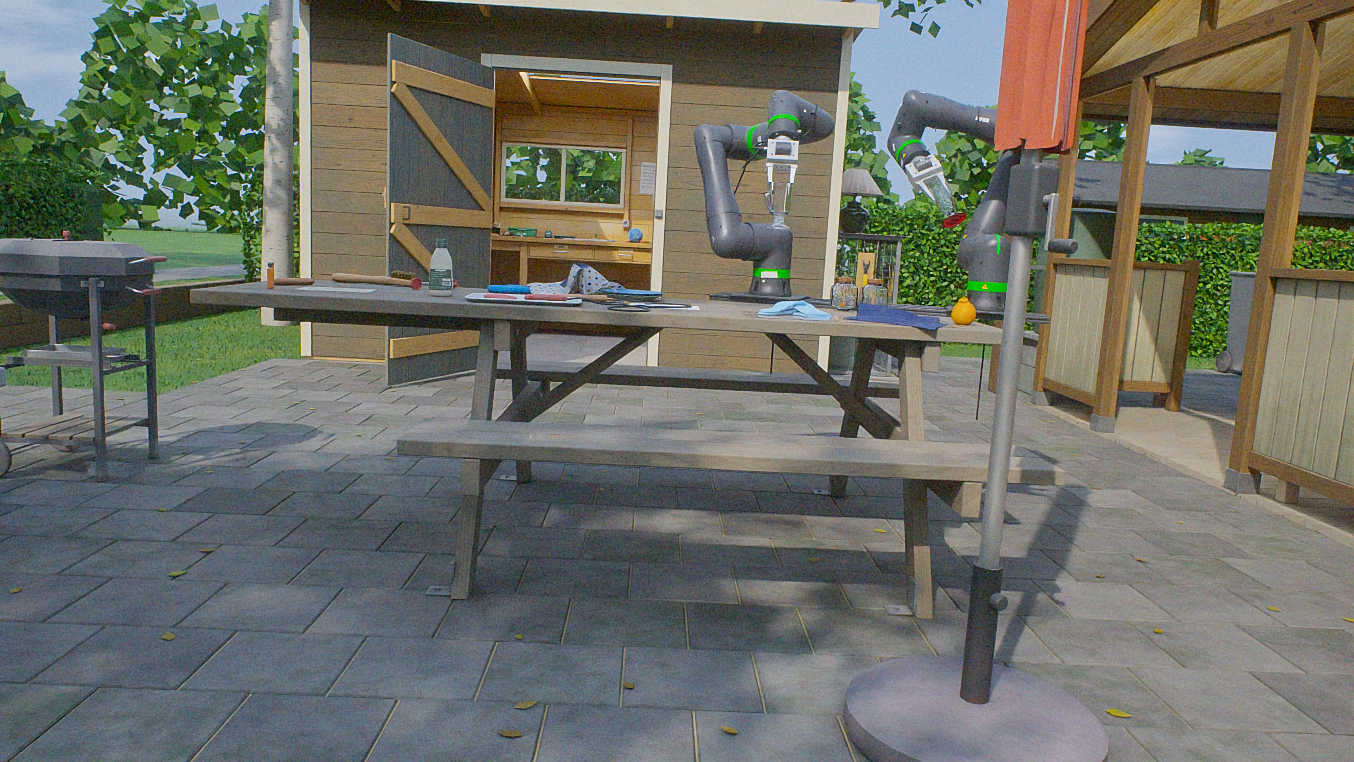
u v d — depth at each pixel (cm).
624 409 541.7
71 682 196.4
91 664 204.6
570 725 190.1
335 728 184.3
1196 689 221.5
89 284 331.3
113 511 309.2
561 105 926.4
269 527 301.6
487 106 630.5
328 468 378.1
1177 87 615.3
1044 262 671.2
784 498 369.7
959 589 279.6
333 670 208.0
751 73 644.1
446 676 208.0
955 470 235.9
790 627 245.0
